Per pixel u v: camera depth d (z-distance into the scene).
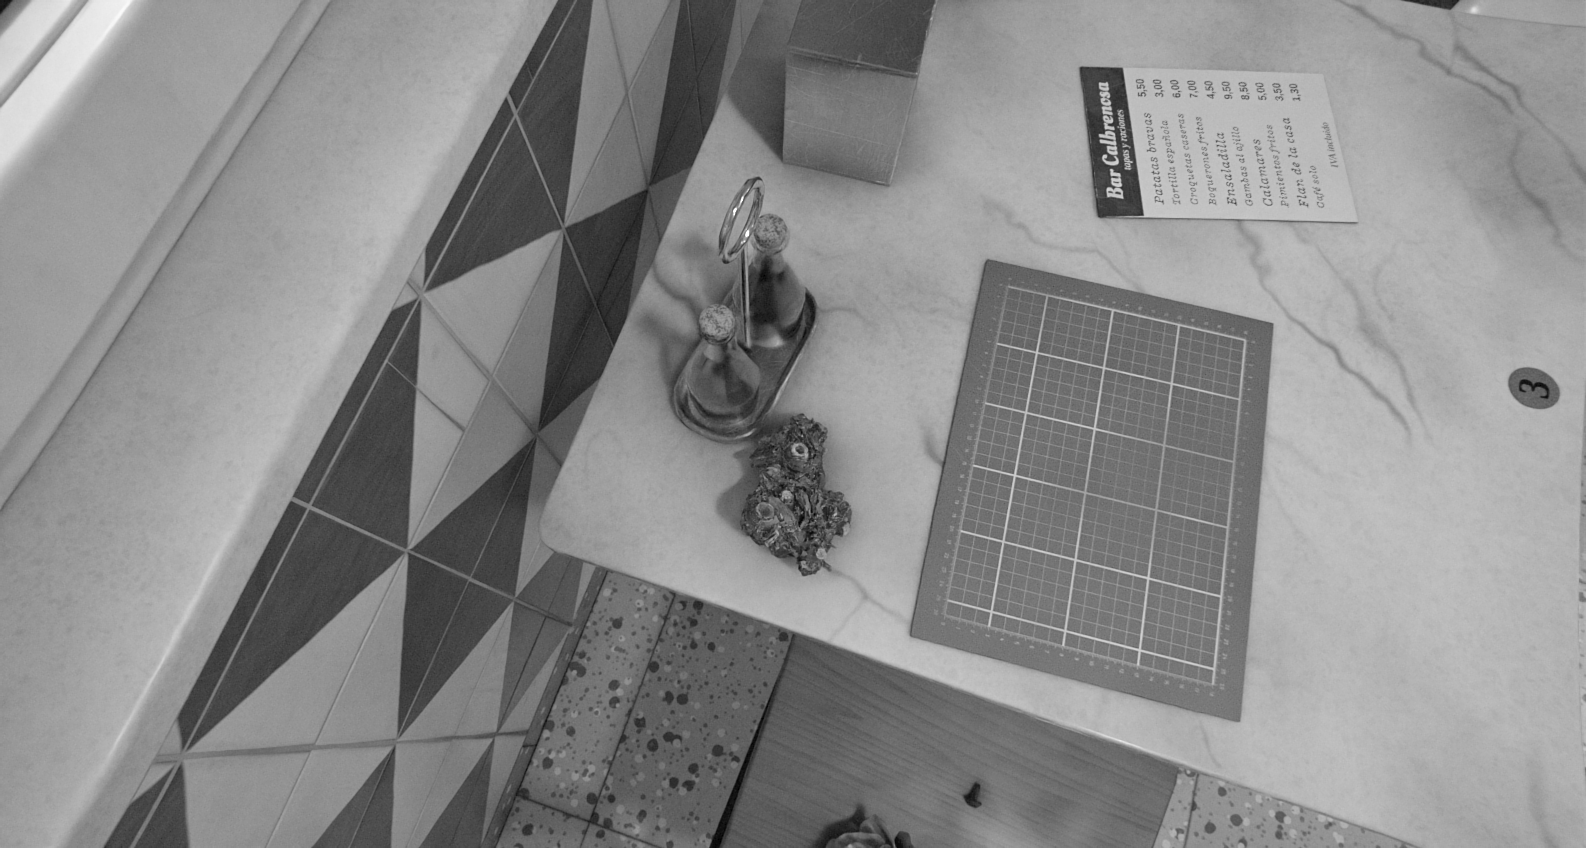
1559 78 0.749
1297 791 0.566
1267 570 0.611
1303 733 0.577
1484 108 0.740
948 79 0.741
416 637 0.733
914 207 0.700
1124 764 0.841
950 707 0.855
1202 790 1.254
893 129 0.639
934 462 0.632
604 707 1.276
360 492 0.573
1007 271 0.680
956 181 0.709
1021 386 0.649
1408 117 0.737
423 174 0.425
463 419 0.685
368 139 0.431
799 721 0.849
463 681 0.878
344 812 0.703
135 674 0.349
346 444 0.539
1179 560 0.610
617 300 0.961
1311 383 0.657
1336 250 0.694
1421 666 0.592
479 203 0.603
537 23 0.478
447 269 0.590
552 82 0.651
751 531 0.567
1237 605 0.601
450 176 0.442
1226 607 0.600
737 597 0.599
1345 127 0.732
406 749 0.790
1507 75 0.751
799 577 0.604
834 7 0.600
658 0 0.804
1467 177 0.718
